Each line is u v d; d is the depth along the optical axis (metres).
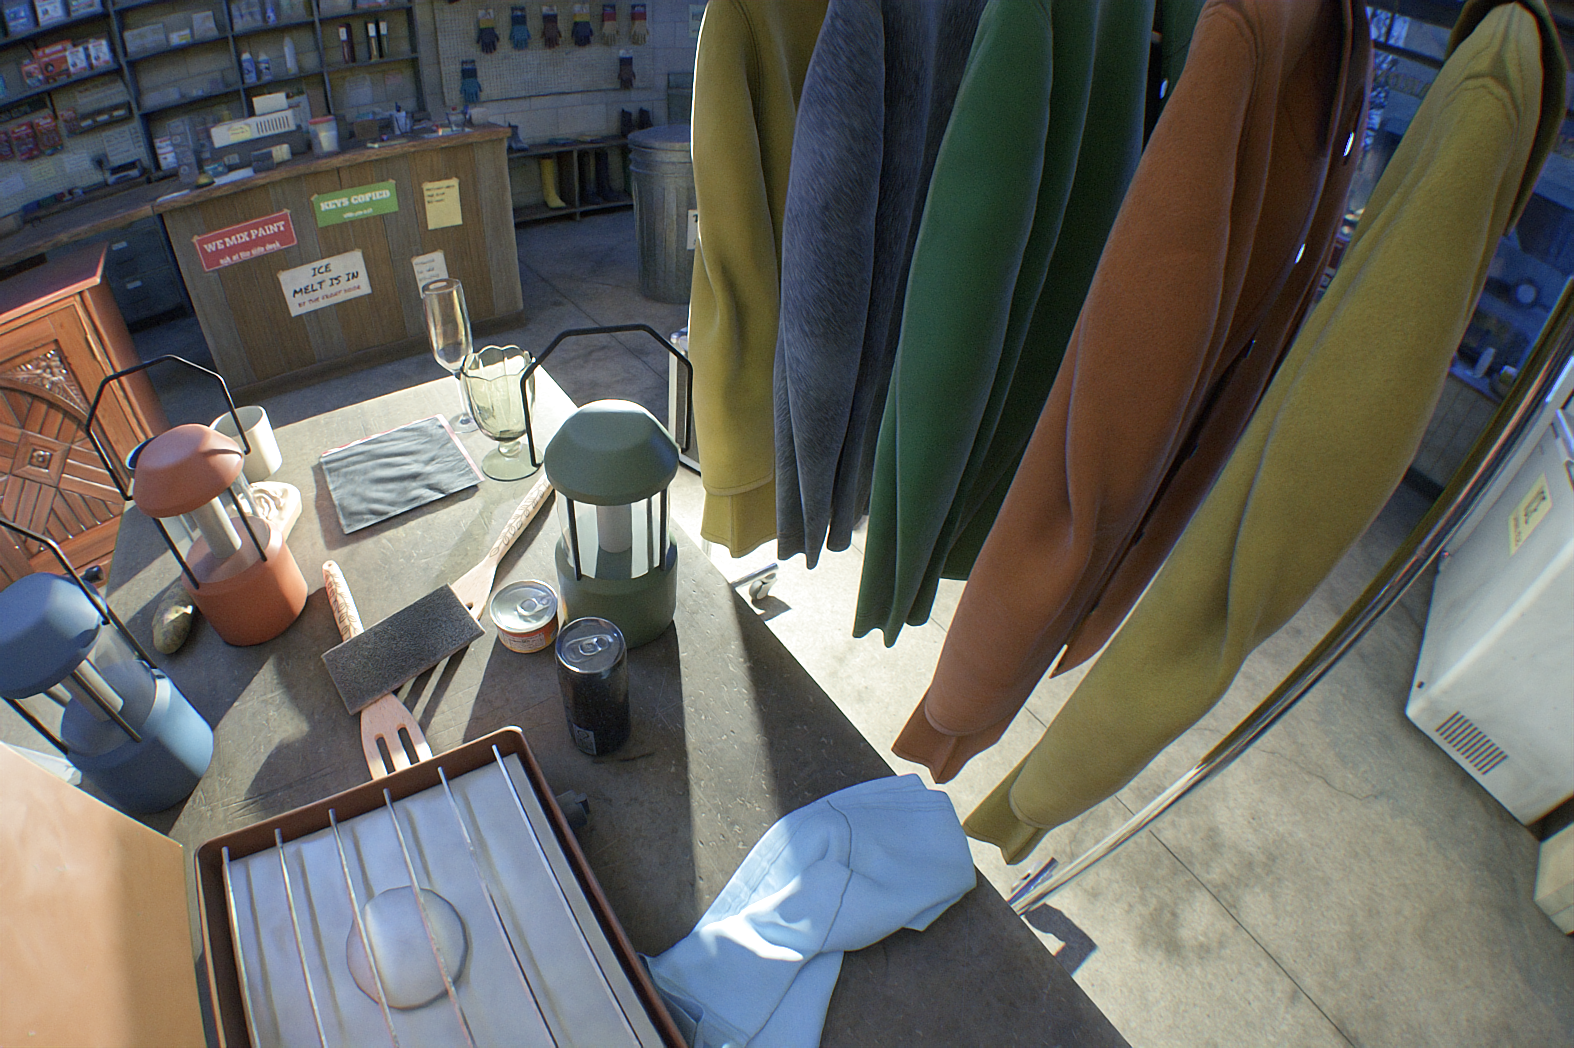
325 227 2.308
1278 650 1.378
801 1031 0.329
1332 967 0.731
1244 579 0.254
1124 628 0.346
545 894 0.383
